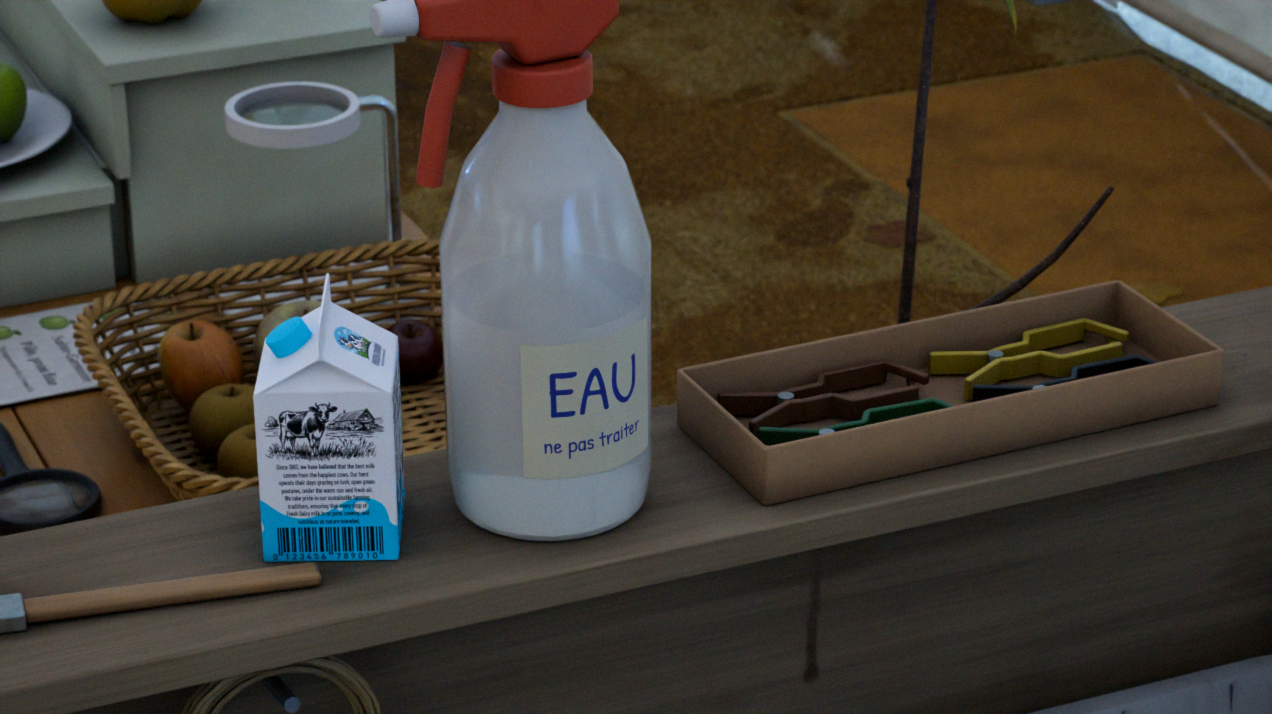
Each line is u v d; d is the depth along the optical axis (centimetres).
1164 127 498.5
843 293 440.3
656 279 445.2
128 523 142.2
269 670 143.9
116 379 220.5
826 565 158.5
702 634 157.0
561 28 133.5
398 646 149.9
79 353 225.3
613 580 139.3
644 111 506.5
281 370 135.9
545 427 137.3
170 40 249.8
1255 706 166.7
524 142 134.3
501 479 138.9
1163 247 454.5
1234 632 171.8
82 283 253.6
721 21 546.6
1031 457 147.6
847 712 162.9
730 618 157.4
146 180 252.3
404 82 519.6
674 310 435.4
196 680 132.5
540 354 135.8
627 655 155.7
